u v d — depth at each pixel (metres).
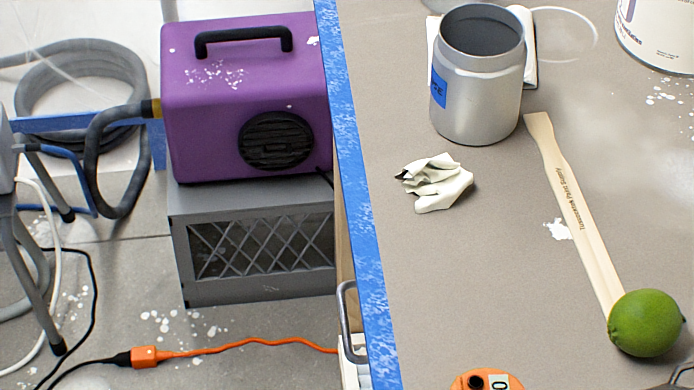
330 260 2.328
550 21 1.423
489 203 1.217
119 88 2.689
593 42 1.395
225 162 2.034
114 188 2.472
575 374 1.069
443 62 1.212
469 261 1.163
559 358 1.082
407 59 1.377
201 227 2.393
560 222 1.198
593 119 1.303
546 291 1.136
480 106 1.227
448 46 1.195
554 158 1.254
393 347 1.092
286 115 1.952
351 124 1.301
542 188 1.231
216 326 2.219
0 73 2.730
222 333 2.208
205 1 2.910
